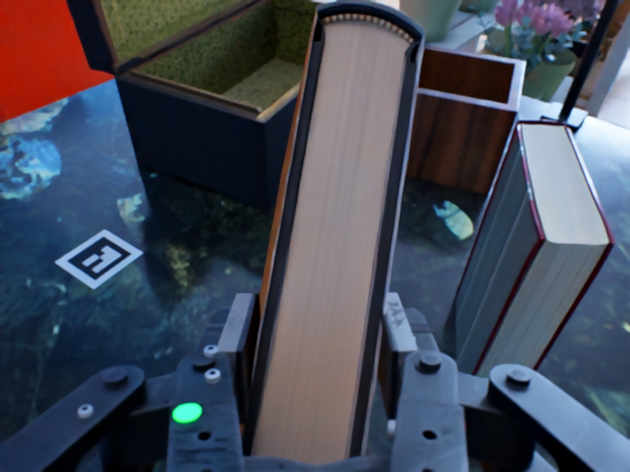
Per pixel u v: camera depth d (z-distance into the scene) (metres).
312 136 0.149
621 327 0.501
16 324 0.480
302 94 0.144
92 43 0.572
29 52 2.067
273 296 0.138
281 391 0.139
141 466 0.110
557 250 0.291
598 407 0.435
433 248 0.577
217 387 0.105
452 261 0.563
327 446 0.139
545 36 1.674
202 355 0.115
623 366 0.467
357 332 0.144
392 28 0.155
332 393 0.141
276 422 0.138
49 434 0.092
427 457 0.079
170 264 0.545
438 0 1.322
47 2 2.025
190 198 0.631
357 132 0.151
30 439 0.090
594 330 0.497
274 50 0.884
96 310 0.496
